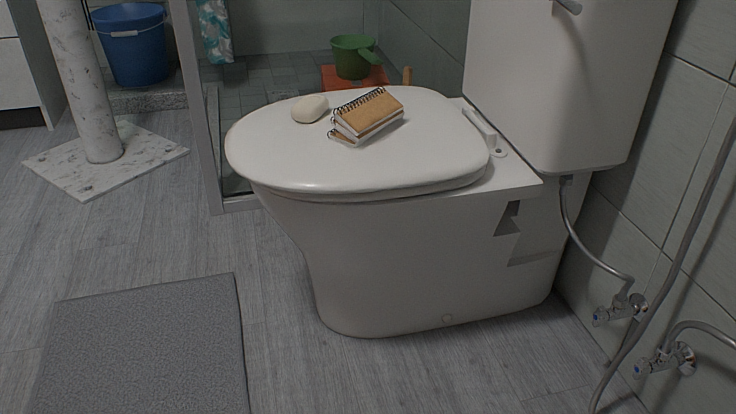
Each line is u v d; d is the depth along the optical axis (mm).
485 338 1135
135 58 2035
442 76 1790
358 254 943
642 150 918
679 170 842
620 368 1056
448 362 1083
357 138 870
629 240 982
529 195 909
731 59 721
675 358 868
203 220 1470
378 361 1083
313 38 2461
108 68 2282
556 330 1155
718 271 791
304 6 2370
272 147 891
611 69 798
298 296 1233
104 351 1083
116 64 2052
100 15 2076
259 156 870
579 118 836
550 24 797
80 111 1587
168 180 1637
